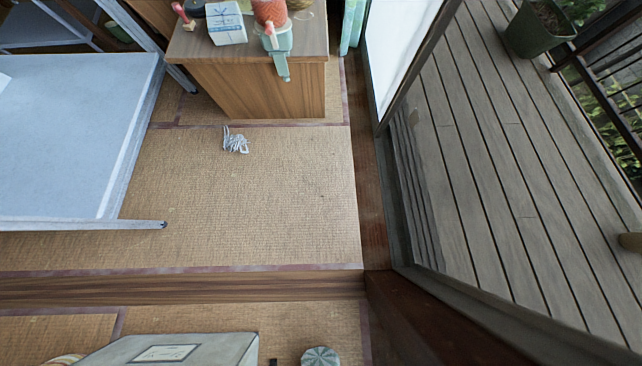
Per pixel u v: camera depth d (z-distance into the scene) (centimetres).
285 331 59.3
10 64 67.2
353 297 62.5
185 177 77.1
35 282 63.7
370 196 74.5
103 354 49.4
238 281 64.3
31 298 62.4
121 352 49.9
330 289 63.5
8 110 60.2
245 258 66.6
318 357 52.9
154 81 67.8
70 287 63.5
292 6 58.0
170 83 94.4
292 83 65.7
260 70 60.0
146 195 74.5
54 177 52.4
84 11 86.1
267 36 47.1
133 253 67.1
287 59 53.4
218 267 65.4
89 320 60.1
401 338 33.2
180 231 69.8
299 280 64.4
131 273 64.7
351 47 103.7
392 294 42.1
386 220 71.1
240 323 60.0
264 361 56.8
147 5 67.5
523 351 22.1
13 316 60.4
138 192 74.9
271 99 73.7
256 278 64.3
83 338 58.5
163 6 73.6
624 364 18.4
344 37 89.7
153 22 68.6
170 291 63.2
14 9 86.4
